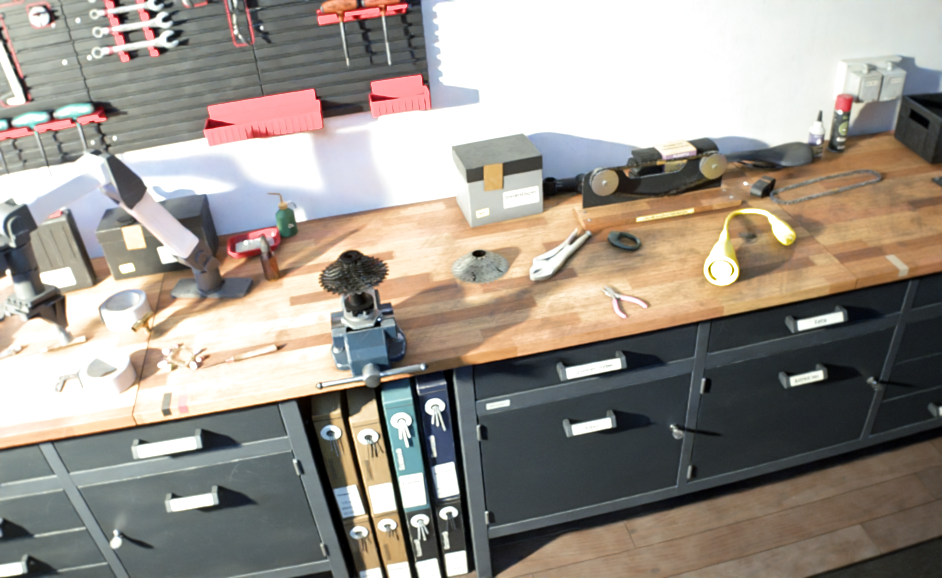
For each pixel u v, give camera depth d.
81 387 1.561
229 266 1.935
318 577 2.126
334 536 1.861
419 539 1.960
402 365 1.569
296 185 2.065
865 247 1.794
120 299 1.791
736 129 2.243
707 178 1.984
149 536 1.745
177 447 1.562
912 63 2.231
